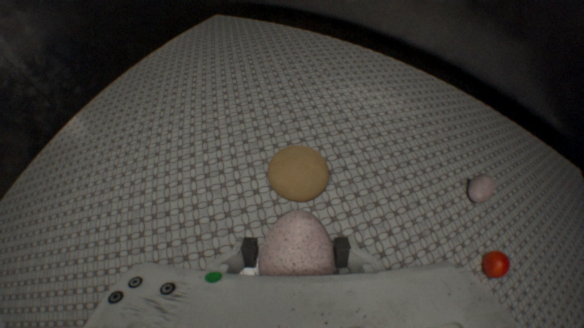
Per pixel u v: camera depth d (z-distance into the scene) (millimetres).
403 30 648
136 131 440
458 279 80
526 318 240
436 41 610
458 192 391
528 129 605
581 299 235
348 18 718
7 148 637
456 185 400
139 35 1199
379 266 108
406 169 416
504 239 333
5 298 191
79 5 714
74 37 787
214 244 323
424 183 400
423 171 415
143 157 402
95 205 334
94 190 352
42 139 839
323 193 381
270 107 489
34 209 306
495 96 616
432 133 477
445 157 439
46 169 366
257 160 411
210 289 84
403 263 317
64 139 421
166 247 311
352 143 443
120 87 537
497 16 421
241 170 398
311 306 77
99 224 315
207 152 416
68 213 316
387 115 497
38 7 525
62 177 359
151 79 553
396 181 400
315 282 91
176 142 426
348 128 465
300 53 628
